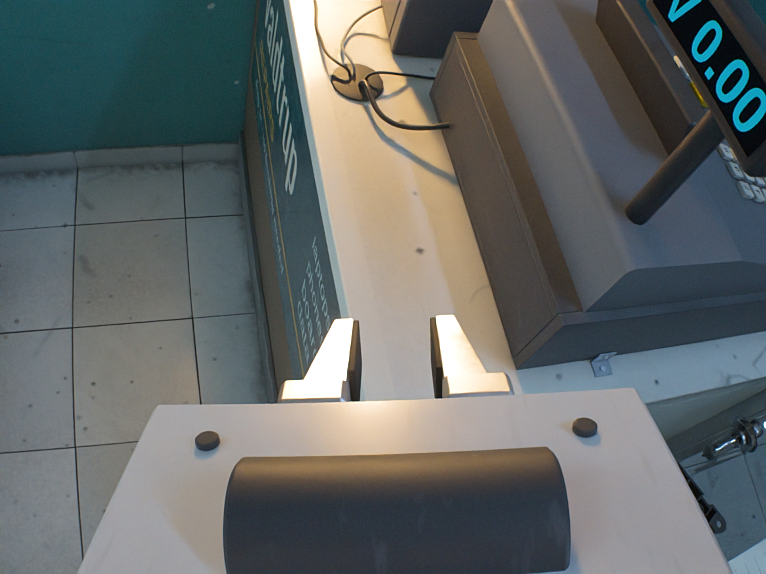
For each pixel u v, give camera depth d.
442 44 0.791
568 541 0.112
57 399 1.396
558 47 0.598
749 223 0.568
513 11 0.615
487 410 0.159
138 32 1.359
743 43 0.366
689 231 0.521
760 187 0.631
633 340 0.621
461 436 0.151
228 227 1.724
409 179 0.707
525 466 0.121
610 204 0.511
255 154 1.501
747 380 0.692
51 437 1.352
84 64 1.395
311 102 0.728
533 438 0.149
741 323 0.667
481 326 0.640
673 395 0.656
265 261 1.442
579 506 0.128
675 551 0.114
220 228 1.716
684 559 0.112
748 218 0.572
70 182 1.671
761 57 0.355
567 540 0.112
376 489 0.118
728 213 0.552
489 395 0.173
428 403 0.163
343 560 0.113
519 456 0.124
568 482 0.134
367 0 0.845
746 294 0.609
